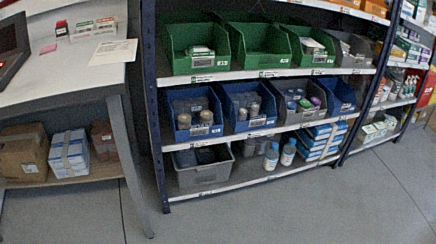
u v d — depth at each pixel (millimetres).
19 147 895
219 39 905
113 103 618
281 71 924
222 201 1358
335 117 1240
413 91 1546
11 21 547
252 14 1143
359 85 1457
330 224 1246
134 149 1356
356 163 1669
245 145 1403
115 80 557
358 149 1596
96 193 1284
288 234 1199
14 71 563
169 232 1163
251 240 1166
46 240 944
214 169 1167
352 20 1454
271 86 1206
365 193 1432
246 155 1440
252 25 995
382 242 1102
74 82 541
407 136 2018
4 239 817
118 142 701
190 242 1131
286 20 1262
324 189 1463
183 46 957
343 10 827
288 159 1373
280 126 1130
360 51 1153
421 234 1086
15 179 954
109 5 937
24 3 694
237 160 1435
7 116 500
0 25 525
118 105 628
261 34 1035
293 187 1471
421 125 2068
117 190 1330
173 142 986
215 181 1271
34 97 477
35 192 1173
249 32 1012
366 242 1121
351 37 1193
